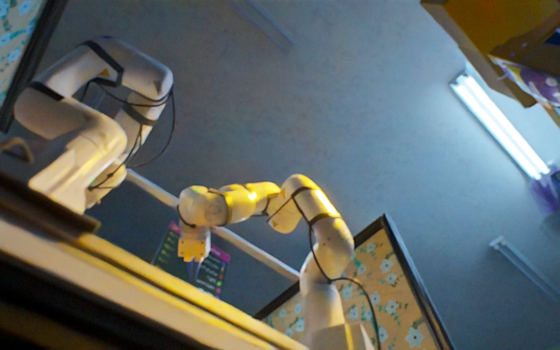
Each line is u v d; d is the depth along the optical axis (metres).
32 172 0.324
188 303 0.365
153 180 2.729
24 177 0.315
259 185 0.881
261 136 2.520
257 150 2.581
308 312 0.613
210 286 2.460
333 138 2.525
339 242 0.645
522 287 3.370
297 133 2.505
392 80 2.296
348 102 2.379
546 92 0.590
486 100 2.277
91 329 0.282
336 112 2.418
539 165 2.544
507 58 0.706
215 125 2.476
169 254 2.401
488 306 3.525
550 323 3.668
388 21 2.104
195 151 2.589
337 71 2.266
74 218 0.326
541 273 3.265
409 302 0.900
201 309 0.372
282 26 2.082
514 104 2.380
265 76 2.287
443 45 2.176
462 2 1.126
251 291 3.422
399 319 0.894
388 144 2.549
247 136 2.520
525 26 1.163
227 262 2.772
